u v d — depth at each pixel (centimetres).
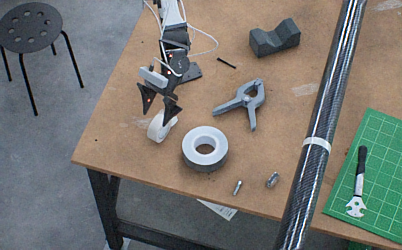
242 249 283.0
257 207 232.6
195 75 260.4
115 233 291.8
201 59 265.7
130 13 401.7
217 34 272.3
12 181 343.5
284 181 237.8
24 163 349.0
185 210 292.5
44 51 387.4
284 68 263.3
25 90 373.2
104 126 250.0
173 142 246.3
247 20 276.1
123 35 392.9
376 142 245.4
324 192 235.4
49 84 375.2
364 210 231.3
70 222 331.6
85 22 398.4
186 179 238.4
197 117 251.8
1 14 403.0
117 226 290.1
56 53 385.7
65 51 387.2
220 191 235.9
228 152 244.0
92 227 330.3
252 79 260.6
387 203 232.5
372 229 227.5
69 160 349.9
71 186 342.0
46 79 377.0
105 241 326.4
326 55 266.6
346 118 251.2
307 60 265.3
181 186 237.0
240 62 264.9
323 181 237.6
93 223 331.4
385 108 253.5
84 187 341.7
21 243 325.6
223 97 256.4
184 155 239.2
